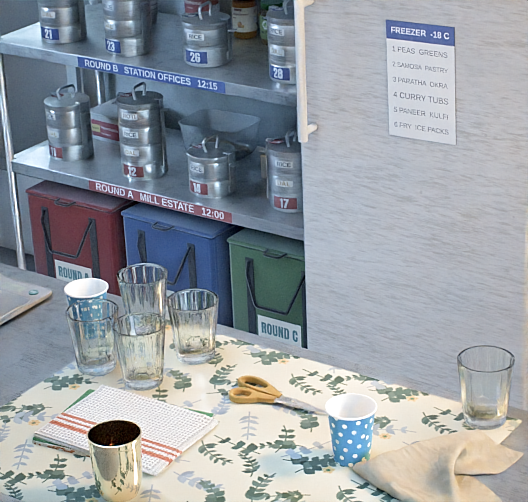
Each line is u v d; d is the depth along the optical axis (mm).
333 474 2345
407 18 3443
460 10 3361
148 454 2393
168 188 4383
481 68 3382
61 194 4633
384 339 3801
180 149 4664
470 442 2374
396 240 3675
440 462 2305
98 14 4704
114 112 4740
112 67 4269
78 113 4553
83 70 4990
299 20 3538
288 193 4161
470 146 3467
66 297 2943
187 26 4151
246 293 4319
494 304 3580
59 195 4626
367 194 3676
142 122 4370
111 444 2328
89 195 4617
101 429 2312
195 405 2551
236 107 4683
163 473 2366
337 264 3802
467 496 2277
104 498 2298
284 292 4239
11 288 2955
